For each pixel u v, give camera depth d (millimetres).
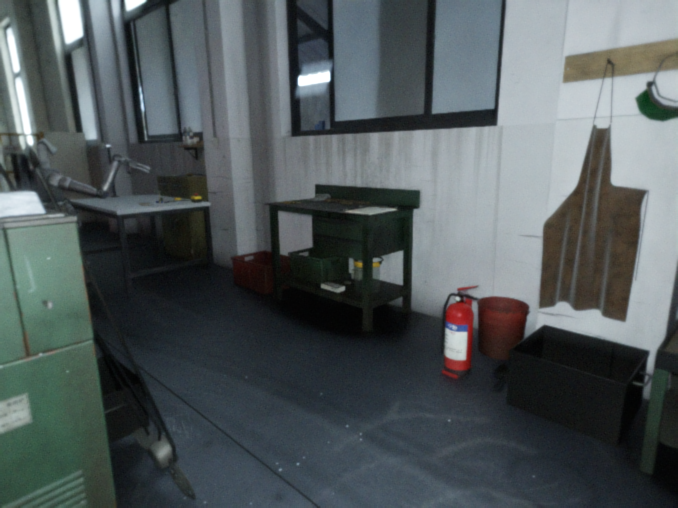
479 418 2020
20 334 1006
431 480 1647
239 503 1553
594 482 1636
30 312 1013
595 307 2248
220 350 2745
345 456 1779
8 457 1027
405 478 1658
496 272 2856
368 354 2662
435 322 3145
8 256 970
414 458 1763
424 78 3136
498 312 2505
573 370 1885
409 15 3135
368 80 3479
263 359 2617
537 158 2562
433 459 1757
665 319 2057
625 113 2027
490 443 1849
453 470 1697
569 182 2235
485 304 2757
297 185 4073
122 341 1333
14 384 1013
